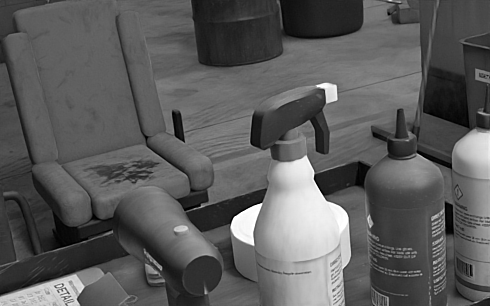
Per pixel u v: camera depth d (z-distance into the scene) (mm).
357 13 6025
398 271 921
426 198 893
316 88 854
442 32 3968
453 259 1107
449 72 3992
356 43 5756
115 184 2926
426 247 910
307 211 852
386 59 5282
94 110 3240
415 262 913
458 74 3938
